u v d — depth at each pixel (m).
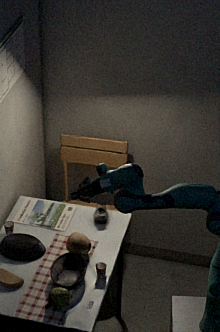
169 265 4.647
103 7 3.848
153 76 3.999
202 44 3.832
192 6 3.733
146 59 3.953
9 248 3.580
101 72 4.059
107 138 4.286
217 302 3.308
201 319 3.475
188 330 3.449
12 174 3.896
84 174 4.467
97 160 4.277
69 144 4.269
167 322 4.251
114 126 4.230
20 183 4.057
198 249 4.578
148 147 4.254
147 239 4.629
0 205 3.775
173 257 4.658
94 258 3.602
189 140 4.165
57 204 3.941
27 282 3.457
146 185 4.404
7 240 3.609
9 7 3.489
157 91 4.043
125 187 3.170
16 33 3.627
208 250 4.563
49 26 3.980
